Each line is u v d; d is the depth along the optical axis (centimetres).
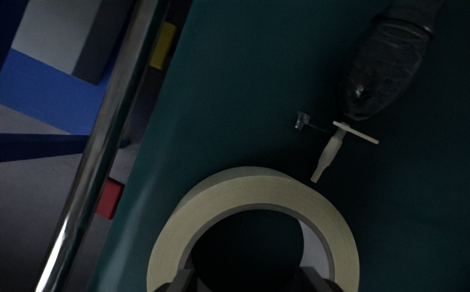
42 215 72.9
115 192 55.5
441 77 16.3
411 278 17.4
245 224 15.8
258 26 14.8
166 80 15.4
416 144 16.5
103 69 56.8
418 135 16.5
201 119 14.9
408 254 17.2
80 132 57.9
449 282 17.7
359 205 16.5
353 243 12.5
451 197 17.1
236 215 15.7
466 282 17.8
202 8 14.7
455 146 16.8
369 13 15.4
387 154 16.4
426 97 16.3
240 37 14.7
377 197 16.6
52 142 38.8
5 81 55.5
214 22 14.6
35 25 46.1
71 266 21.0
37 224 73.0
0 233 72.2
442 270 17.6
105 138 19.6
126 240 15.3
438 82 16.3
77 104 57.3
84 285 76.0
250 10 14.7
